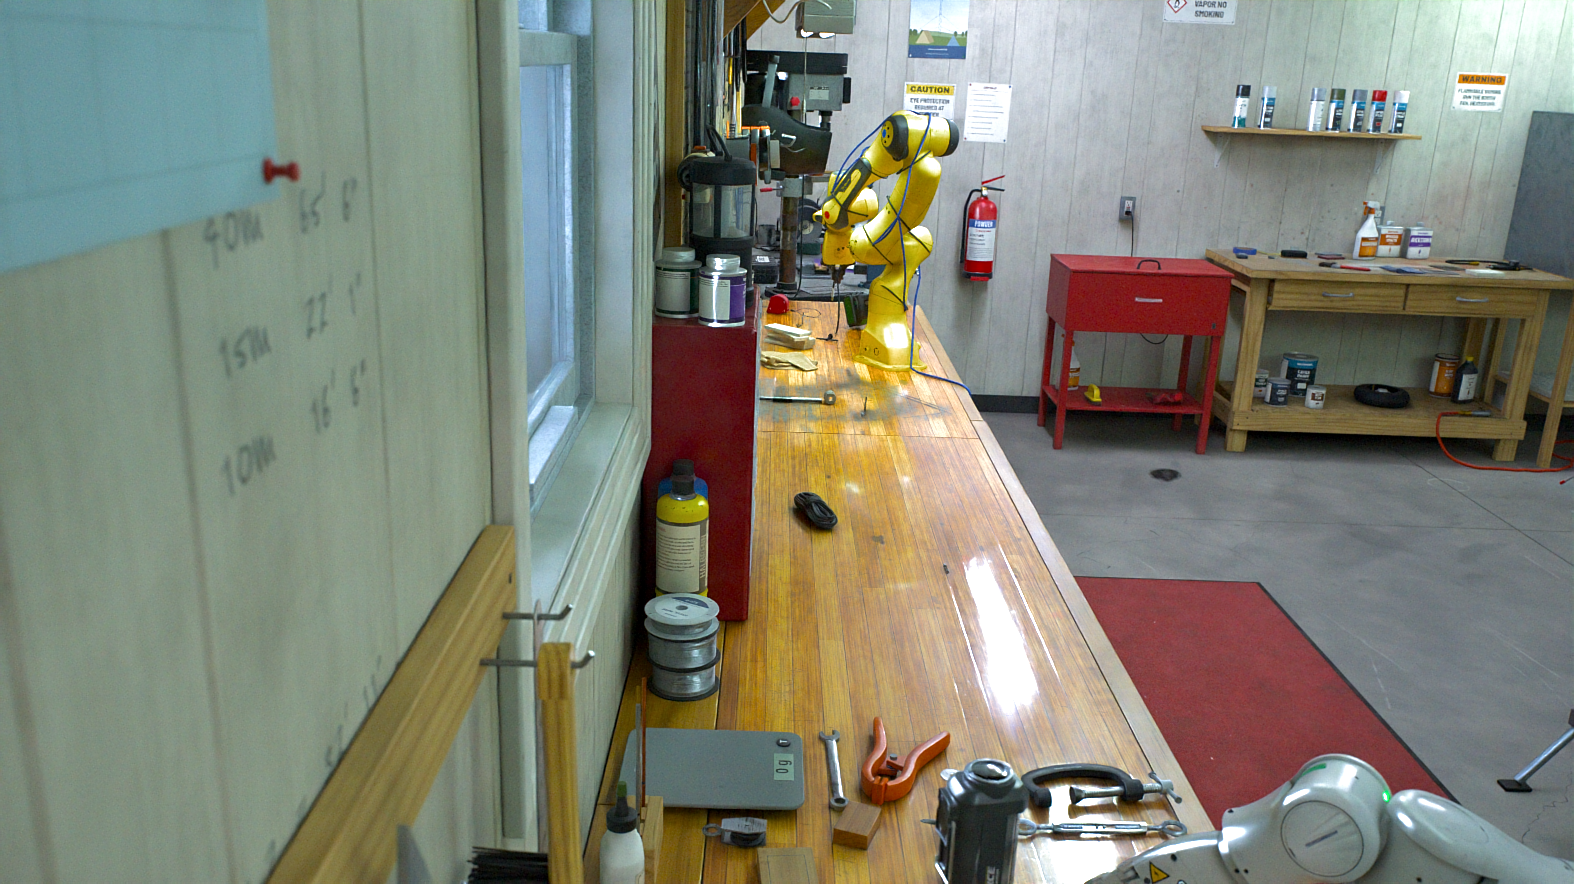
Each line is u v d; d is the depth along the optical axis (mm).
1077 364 6314
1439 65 6208
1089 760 1623
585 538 1285
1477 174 6363
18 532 317
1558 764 3462
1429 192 6387
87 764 354
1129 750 1651
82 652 349
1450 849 938
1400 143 6316
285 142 481
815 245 5720
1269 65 6202
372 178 587
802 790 1499
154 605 390
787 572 2172
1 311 307
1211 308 5893
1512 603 4517
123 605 371
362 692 598
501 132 795
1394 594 4554
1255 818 1023
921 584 2145
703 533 1786
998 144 6304
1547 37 6173
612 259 1696
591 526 1319
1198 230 6435
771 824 1462
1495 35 6168
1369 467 6018
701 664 1724
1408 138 6111
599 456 1522
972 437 2991
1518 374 6081
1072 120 6272
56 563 335
